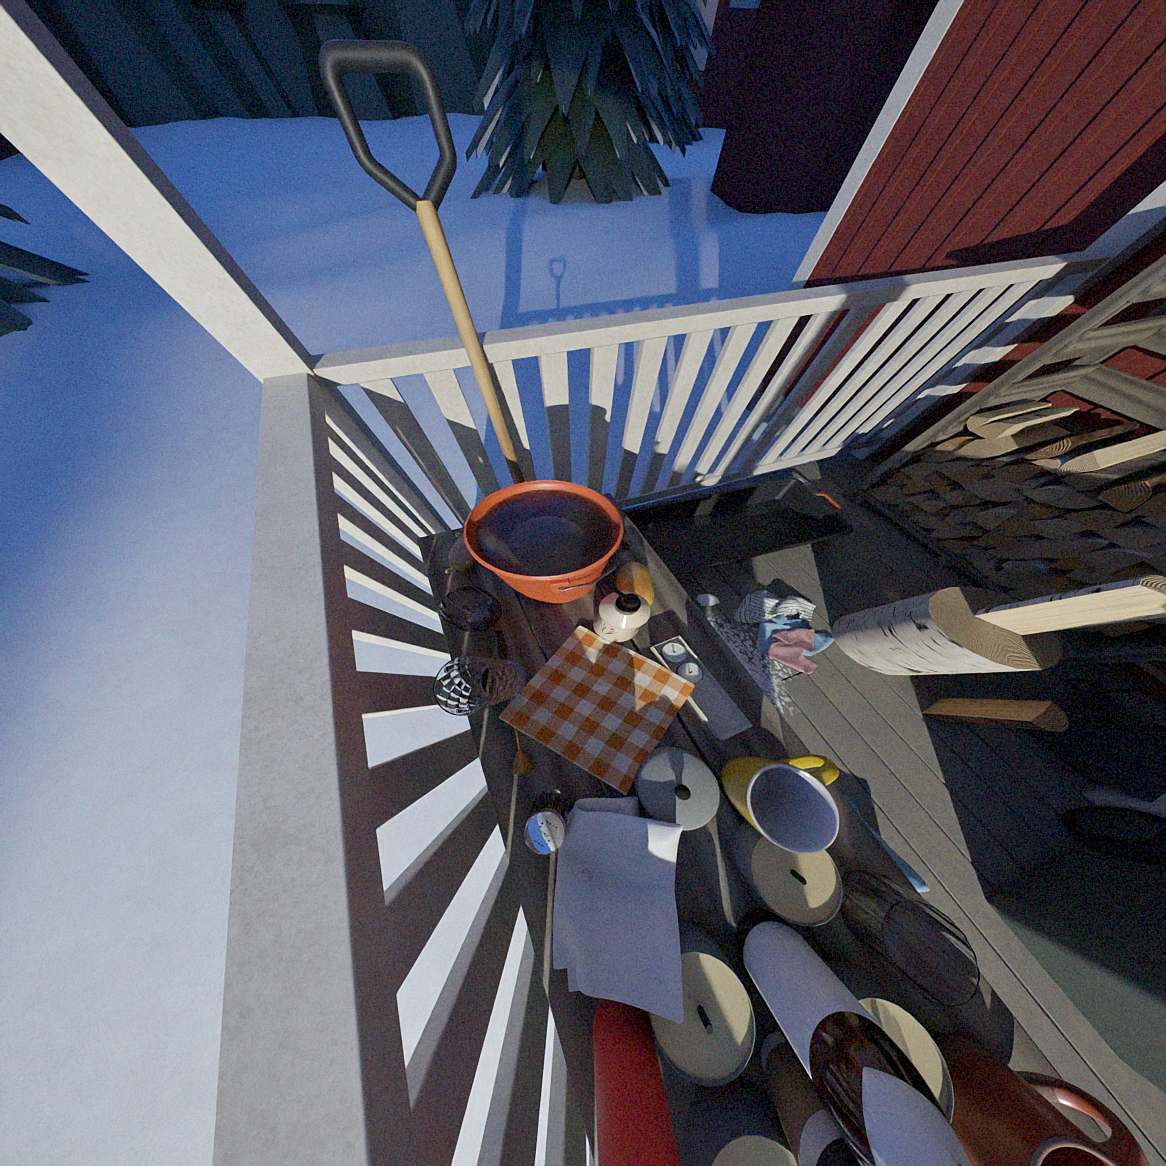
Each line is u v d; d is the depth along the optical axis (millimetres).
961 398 1417
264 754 250
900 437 1664
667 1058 268
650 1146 207
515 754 422
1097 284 1031
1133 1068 674
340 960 192
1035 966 775
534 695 461
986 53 1037
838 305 799
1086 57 912
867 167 1361
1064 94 959
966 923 814
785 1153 246
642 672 478
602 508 455
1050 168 1019
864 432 1540
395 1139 171
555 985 316
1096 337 881
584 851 366
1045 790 966
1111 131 924
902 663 1032
